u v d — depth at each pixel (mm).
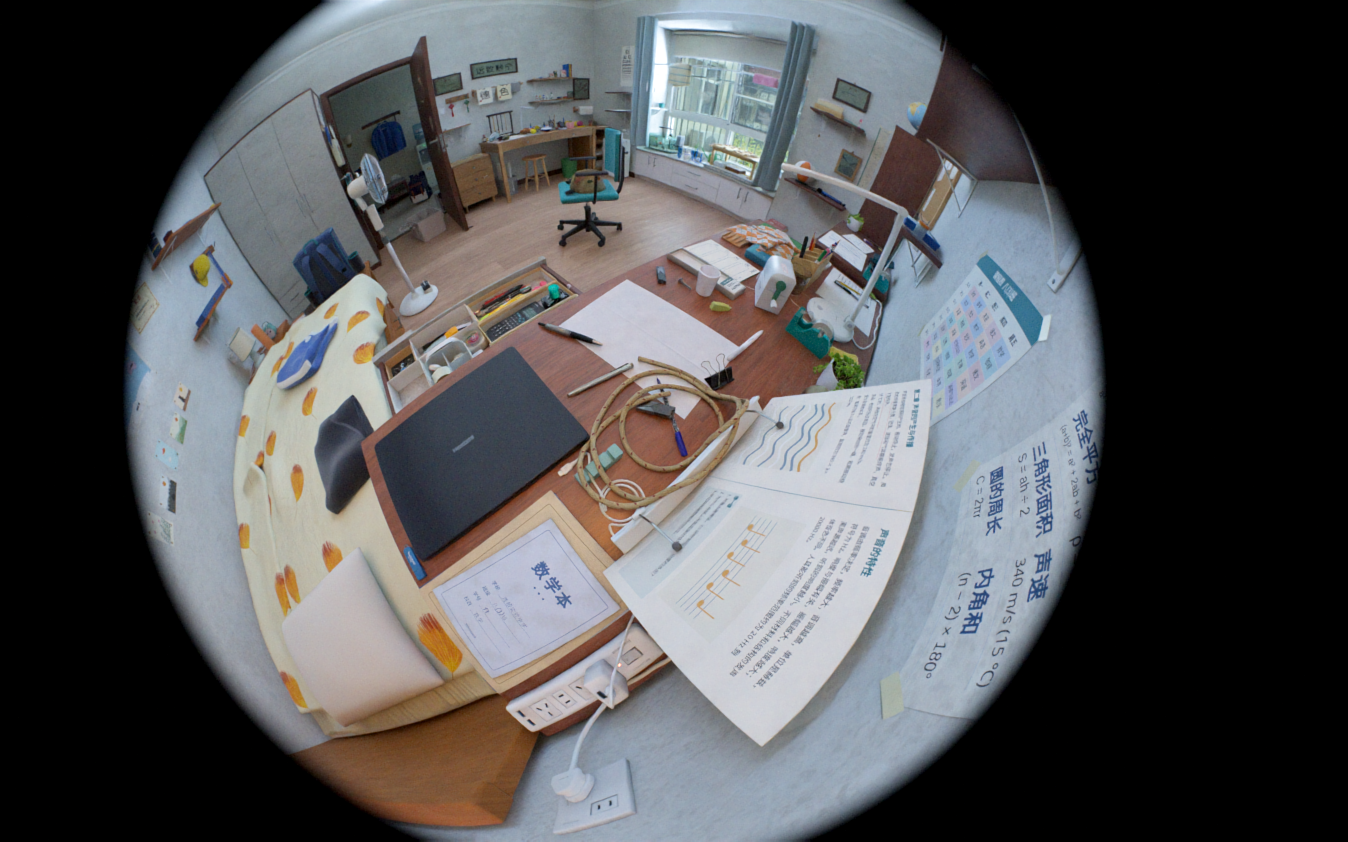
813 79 792
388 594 396
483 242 2053
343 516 470
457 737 157
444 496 339
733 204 2329
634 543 306
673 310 560
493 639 238
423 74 767
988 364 109
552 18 1018
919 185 535
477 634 239
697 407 447
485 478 358
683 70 1478
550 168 2964
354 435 562
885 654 64
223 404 443
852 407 255
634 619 286
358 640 243
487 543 309
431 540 304
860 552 124
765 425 362
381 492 346
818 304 589
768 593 150
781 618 125
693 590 197
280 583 281
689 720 134
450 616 246
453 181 1713
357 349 749
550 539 315
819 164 1382
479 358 486
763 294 547
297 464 511
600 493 367
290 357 675
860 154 1031
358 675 189
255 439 502
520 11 784
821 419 283
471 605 259
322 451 524
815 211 1722
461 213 2010
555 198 2544
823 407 298
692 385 468
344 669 182
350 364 719
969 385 137
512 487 354
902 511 118
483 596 268
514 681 210
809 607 118
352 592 312
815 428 278
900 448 160
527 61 1472
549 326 513
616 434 420
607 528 350
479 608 259
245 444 470
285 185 656
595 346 504
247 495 371
